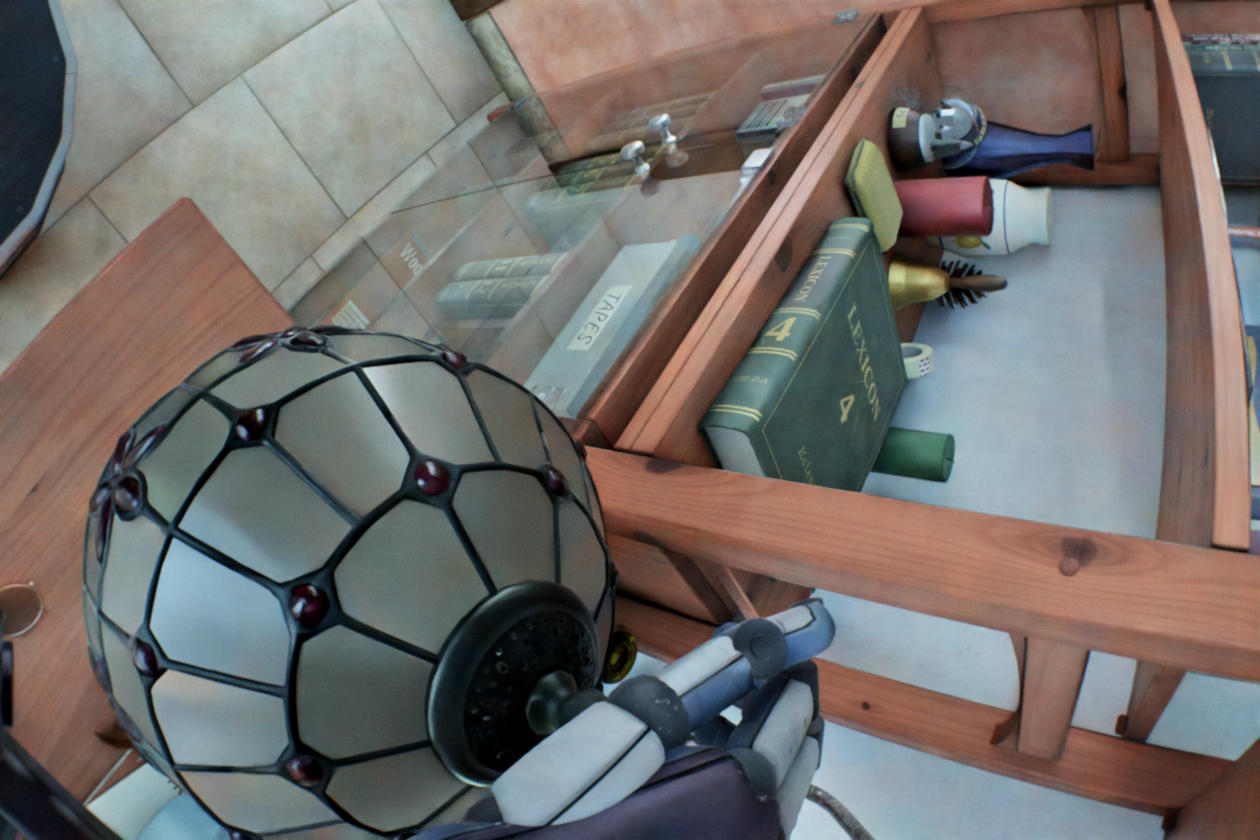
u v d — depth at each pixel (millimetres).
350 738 150
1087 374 655
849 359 529
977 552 269
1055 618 237
